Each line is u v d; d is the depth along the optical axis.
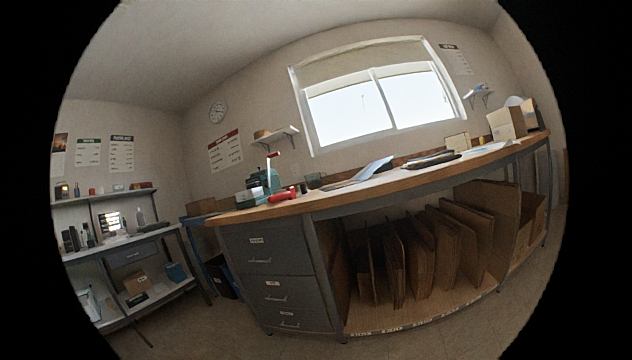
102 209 0.596
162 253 1.217
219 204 1.221
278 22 0.980
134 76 0.683
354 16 0.992
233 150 1.563
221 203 1.214
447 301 0.470
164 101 1.364
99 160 0.598
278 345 0.641
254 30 1.001
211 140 1.663
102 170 0.644
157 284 0.801
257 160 1.486
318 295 0.597
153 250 0.798
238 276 0.724
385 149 1.162
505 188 0.359
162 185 1.464
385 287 0.847
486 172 0.371
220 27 0.811
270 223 0.641
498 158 0.318
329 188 0.811
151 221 1.208
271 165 1.446
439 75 1.008
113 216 0.659
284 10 0.846
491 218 0.407
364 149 1.210
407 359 0.318
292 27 1.085
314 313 0.612
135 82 0.760
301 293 0.620
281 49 1.342
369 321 0.606
